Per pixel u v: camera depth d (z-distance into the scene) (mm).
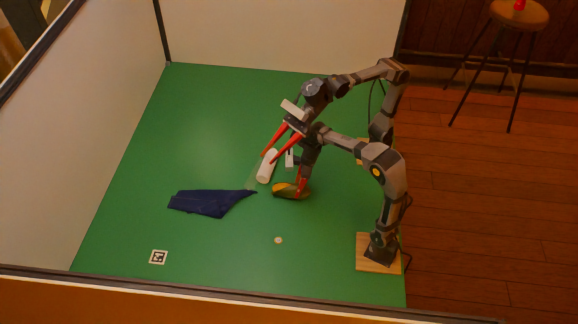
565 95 3184
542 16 2435
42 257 1287
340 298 1400
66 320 866
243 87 2061
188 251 1495
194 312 765
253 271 1453
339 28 1942
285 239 1535
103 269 1444
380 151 1223
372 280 1443
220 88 2052
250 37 2025
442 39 3192
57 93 1284
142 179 1692
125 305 774
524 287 2202
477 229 2419
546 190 2609
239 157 1777
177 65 2157
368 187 1694
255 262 1475
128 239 1520
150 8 1900
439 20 3085
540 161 2759
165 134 1850
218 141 1832
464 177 2658
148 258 1474
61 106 1310
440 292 2174
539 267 2277
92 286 732
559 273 2257
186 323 810
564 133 2928
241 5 1908
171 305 752
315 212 1613
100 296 754
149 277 1430
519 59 3242
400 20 1884
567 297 2174
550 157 2783
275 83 2086
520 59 3241
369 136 1731
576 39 3072
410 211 2485
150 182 1683
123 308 786
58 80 1282
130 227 1551
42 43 1171
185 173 1716
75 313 831
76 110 1394
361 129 1900
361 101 2018
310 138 1387
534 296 2173
